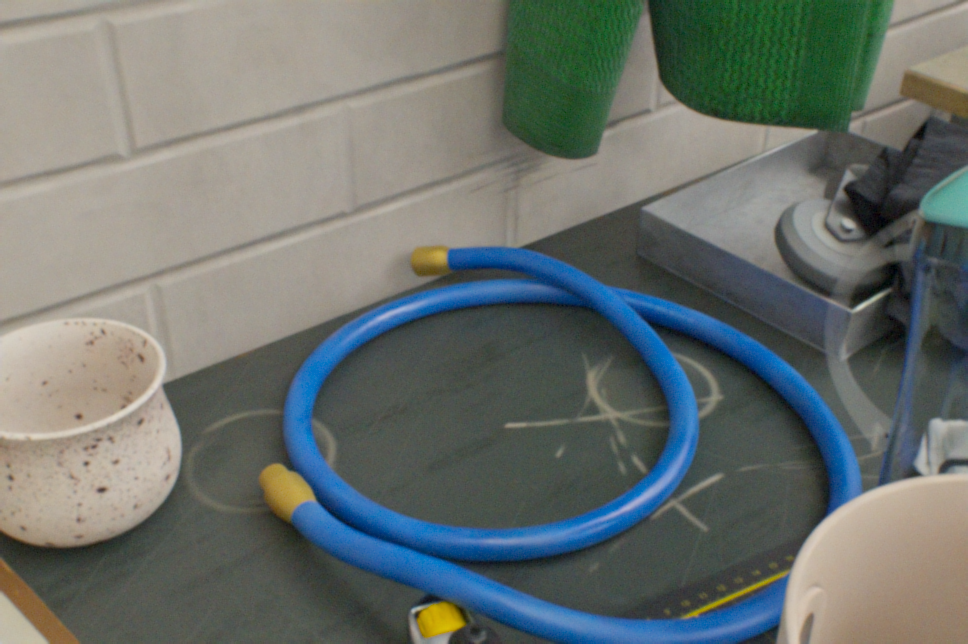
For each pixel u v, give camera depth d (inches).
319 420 25.39
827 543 9.44
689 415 24.81
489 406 25.89
